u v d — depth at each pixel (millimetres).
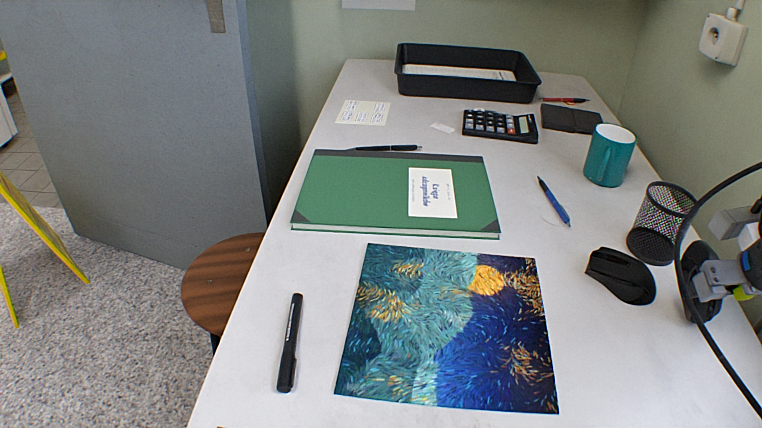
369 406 439
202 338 1401
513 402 436
